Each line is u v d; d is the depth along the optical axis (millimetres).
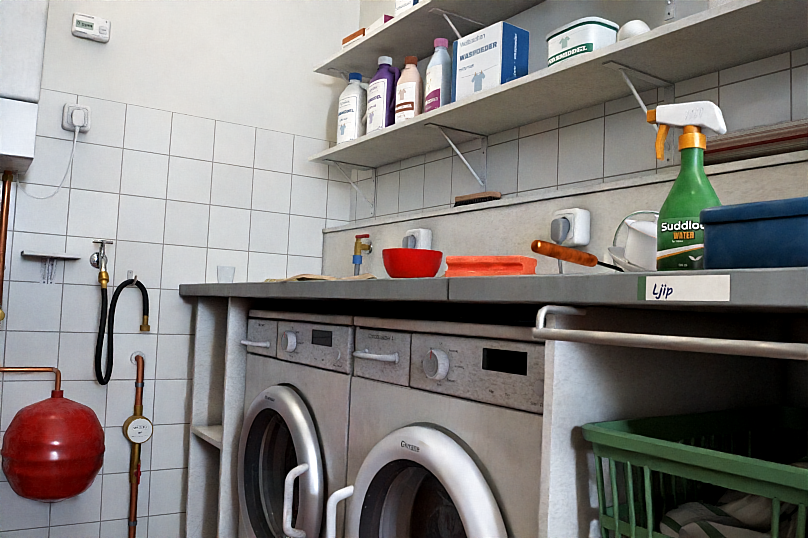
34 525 2034
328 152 2320
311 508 1470
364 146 2193
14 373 2018
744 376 1128
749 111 1326
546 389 889
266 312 1829
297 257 2543
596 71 1427
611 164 1608
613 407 943
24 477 1798
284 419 1590
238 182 2424
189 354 2313
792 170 1139
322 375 1538
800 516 640
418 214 2063
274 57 2510
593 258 988
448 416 1146
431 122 1879
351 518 1296
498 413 1044
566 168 1728
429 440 1122
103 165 2174
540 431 967
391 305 2212
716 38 1224
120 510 2174
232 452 1909
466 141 2071
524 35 1752
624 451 818
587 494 910
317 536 1486
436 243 1986
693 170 842
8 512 1996
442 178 2171
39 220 2067
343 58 2328
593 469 918
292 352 1670
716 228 724
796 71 1251
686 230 830
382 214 2462
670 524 885
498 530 993
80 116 2078
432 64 1954
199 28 2357
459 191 2093
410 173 2327
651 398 989
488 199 1864
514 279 925
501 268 1189
